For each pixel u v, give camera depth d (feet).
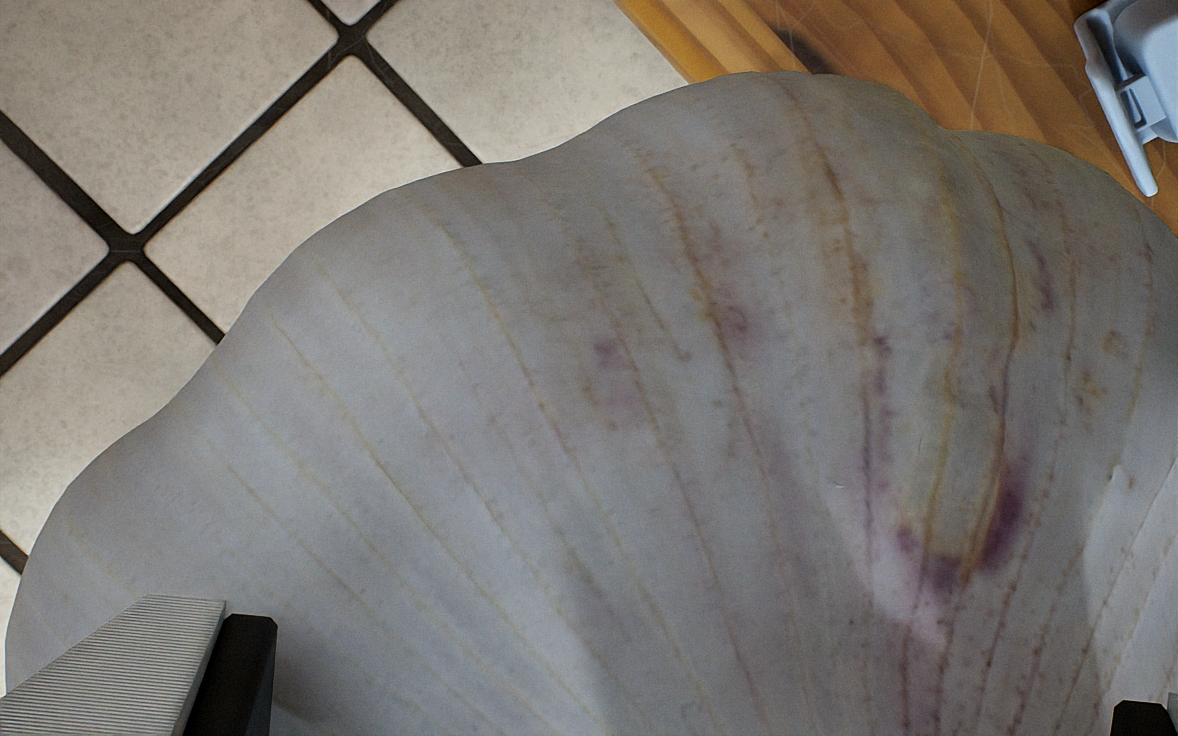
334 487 0.428
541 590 0.415
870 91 0.466
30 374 3.922
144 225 3.898
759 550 0.418
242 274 3.931
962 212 0.446
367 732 0.419
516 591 0.416
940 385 0.431
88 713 0.367
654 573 0.414
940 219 0.442
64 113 3.846
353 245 0.450
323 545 0.427
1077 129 1.062
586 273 0.433
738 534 0.418
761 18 1.035
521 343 0.425
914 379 0.430
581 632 0.414
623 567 0.414
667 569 0.414
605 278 0.433
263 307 0.460
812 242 0.439
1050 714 0.432
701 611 0.414
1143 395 0.453
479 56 3.908
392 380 0.428
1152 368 0.456
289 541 0.429
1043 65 1.054
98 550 0.443
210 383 0.458
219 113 3.875
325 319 0.442
